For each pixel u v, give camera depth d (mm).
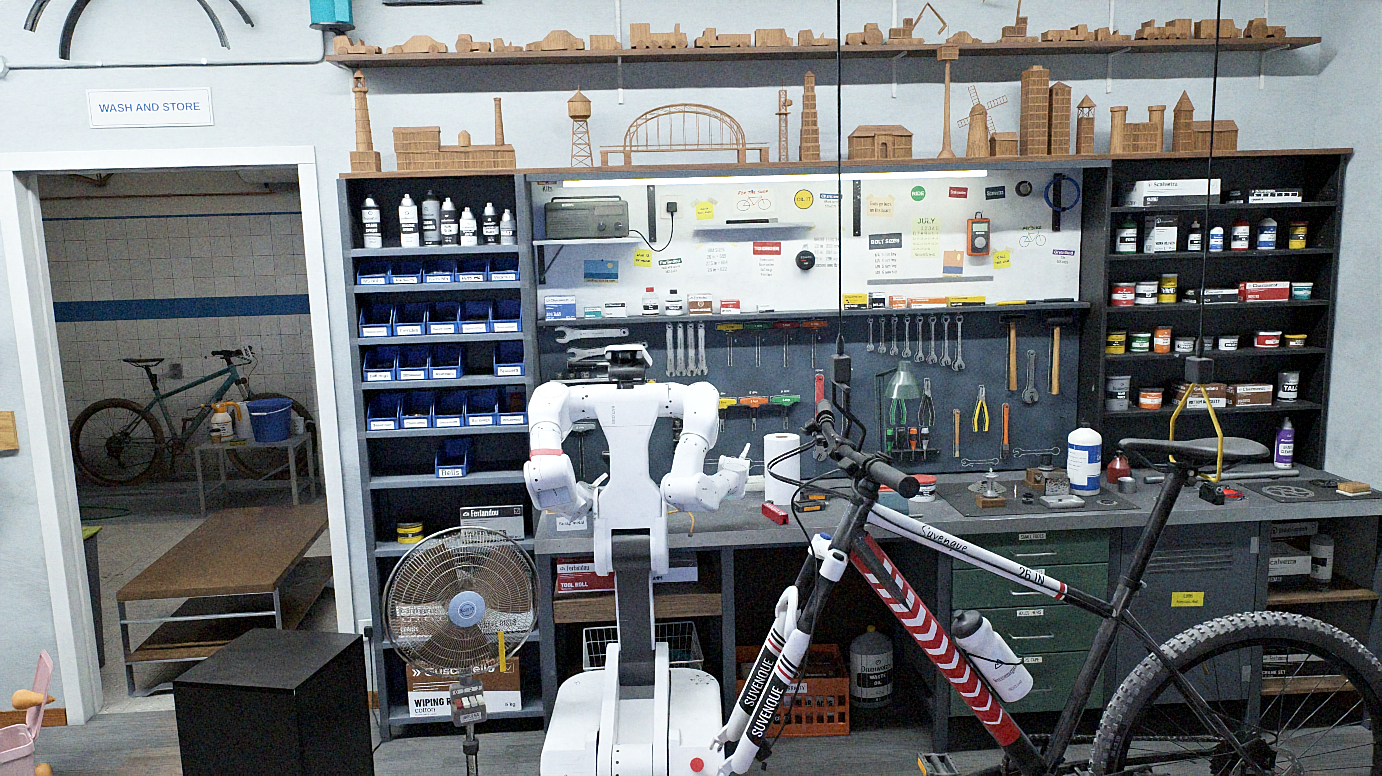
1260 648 3512
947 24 3692
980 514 3393
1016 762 2031
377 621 3624
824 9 3657
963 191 3780
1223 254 3691
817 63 3685
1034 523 3357
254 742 2826
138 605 5130
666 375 3802
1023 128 3657
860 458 1750
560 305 3663
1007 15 3701
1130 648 3482
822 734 3653
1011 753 2023
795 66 3682
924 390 3873
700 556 3735
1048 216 3815
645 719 3129
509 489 3846
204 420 7854
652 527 3053
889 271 3810
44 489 3742
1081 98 3765
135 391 7786
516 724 3805
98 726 3880
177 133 3586
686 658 3879
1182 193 3653
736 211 3739
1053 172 3790
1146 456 3995
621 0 3608
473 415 3549
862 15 3668
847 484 3828
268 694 2792
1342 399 3740
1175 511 3382
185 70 3554
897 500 3230
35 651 3849
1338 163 3670
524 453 3827
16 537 3776
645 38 3523
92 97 3544
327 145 3624
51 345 3754
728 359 3807
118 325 7701
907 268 3813
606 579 3408
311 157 3616
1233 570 3460
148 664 4425
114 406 7368
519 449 3824
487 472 3642
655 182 3512
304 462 7479
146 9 3515
